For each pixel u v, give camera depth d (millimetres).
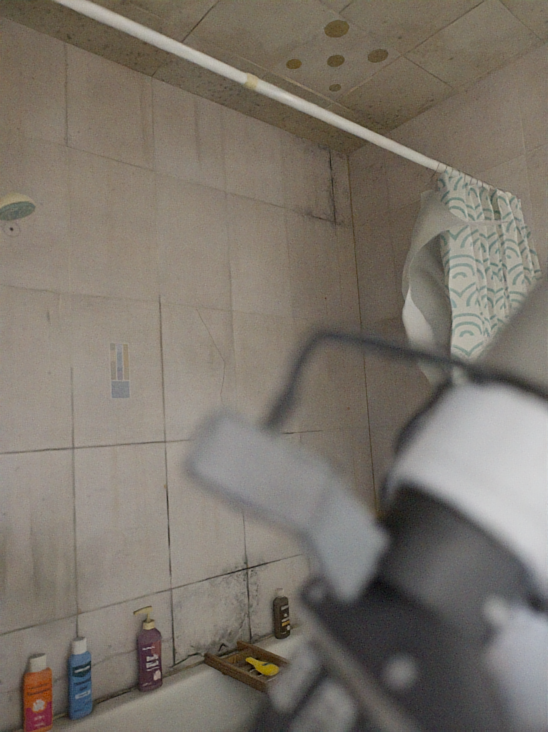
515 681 311
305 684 179
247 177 1968
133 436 1564
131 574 1510
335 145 2257
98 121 1617
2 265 1394
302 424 1990
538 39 1691
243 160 1966
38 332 1431
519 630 340
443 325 1552
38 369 1419
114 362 1554
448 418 187
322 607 203
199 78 1776
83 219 1549
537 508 163
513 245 1604
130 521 1527
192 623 1610
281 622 1754
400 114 2060
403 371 2103
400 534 171
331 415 2092
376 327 2209
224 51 1657
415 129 2086
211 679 1547
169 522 1603
